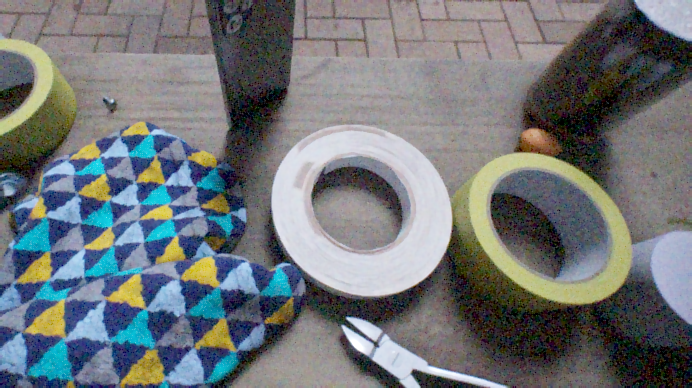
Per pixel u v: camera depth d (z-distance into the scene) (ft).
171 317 0.810
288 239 0.956
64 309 0.798
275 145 1.174
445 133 1.194
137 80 1.291
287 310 0.891
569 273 0.950
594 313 0.951
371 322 0.940
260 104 1.202
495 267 0.857
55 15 5.123
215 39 0.849
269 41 1.001
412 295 0.969
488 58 4.771
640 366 0.897
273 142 1.179
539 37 4.943
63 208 0.982
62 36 4.954
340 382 0.882
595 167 1.139
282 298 0.876
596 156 1.157
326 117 1.222
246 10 0.838
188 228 0.939
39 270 0.930
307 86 1.280
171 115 1.225
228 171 1.103
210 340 0.842
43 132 1.101
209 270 0.845
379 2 5.238
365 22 5.060
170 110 1.234
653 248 0.843
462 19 5.093
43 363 0.752
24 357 0.756
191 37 4.943
